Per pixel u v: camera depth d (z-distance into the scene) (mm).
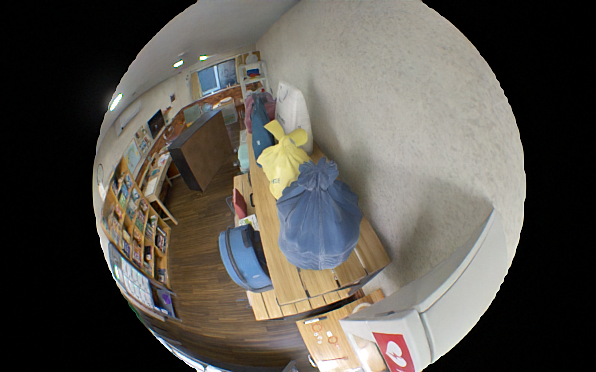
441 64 139
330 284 395
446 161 219
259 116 553
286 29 742
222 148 3062
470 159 164
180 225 2177
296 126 622
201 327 1116
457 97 146
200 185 2555
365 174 516
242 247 636
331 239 303
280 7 476
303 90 848
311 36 509
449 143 202
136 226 1157
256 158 673
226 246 630
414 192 324
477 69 59
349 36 317
